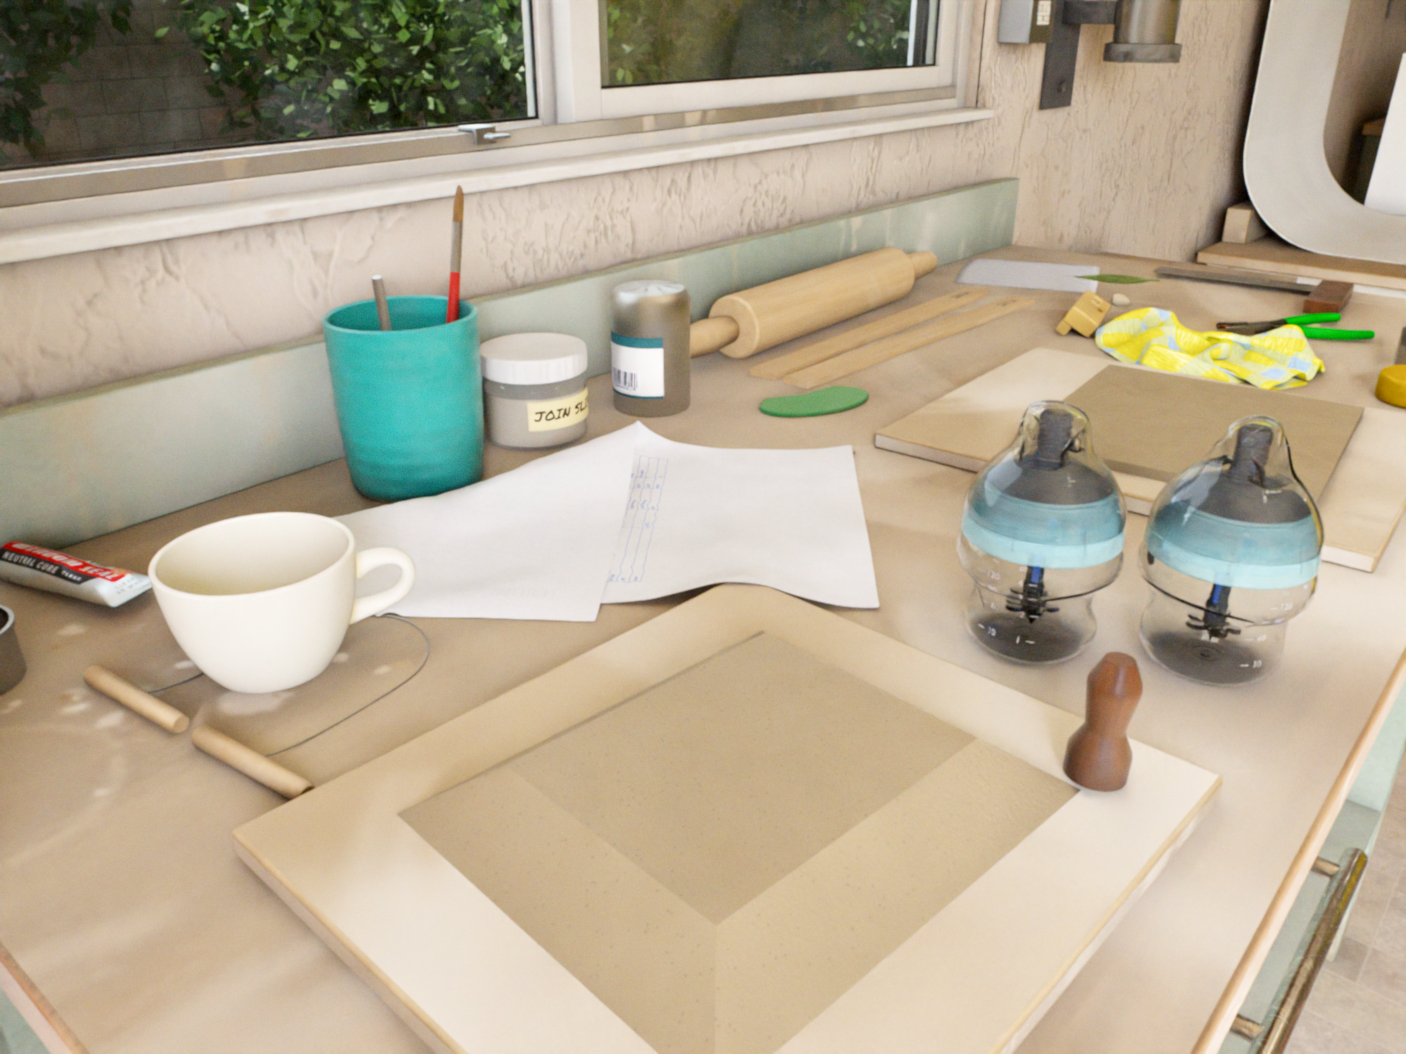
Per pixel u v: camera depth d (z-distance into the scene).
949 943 0.382
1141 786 0.459
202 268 0.749
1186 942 0.399
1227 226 2.331
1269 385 0.971
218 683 0.544
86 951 0.395
